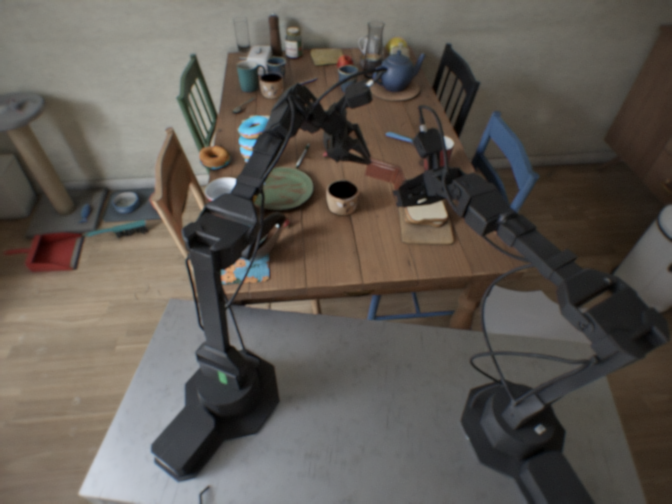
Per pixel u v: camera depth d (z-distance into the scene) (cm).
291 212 126.5
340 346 106.0
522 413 78.8
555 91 231.8
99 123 220.2
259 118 133.4
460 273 111.3
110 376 172.7
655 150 214.9
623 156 236.2
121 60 198.8
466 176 77.0
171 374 100.9
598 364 63.0
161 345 106.0
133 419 93.8
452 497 84.0
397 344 106.5
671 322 191.0
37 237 214.9
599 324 57.5
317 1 188.6
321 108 83.7
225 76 183.1
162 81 207.6
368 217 125.2
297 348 105.6
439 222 121.0
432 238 118.5
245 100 169.7
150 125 223.7
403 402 96.6
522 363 103.2
